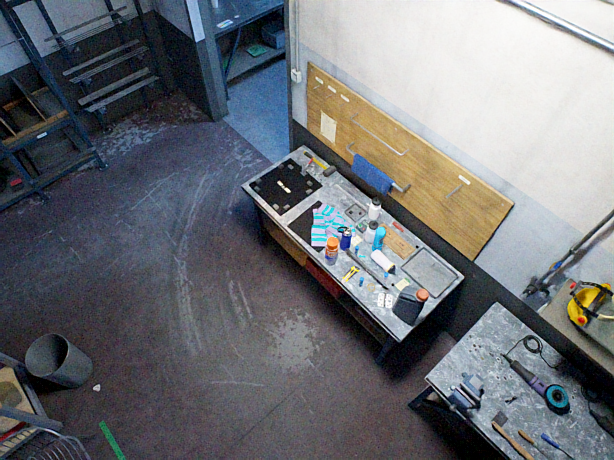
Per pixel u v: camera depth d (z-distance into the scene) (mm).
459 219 2442
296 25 2568
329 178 3158
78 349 3074
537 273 2231
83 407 3059
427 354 3280
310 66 2699
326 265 2753
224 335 3365
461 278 2701
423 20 1875
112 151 4468
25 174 3782
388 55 2159
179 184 4217
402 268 2705
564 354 2429
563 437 2174
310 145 3339
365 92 2466
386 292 2635
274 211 2991
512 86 1728
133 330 3385
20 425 2707
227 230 3915
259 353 3286
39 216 4004
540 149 1796
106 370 3208
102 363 3238
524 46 1593
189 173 4296
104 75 4292
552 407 2257
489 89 1821
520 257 2262
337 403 3082
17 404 2835
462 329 3165
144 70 4366
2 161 4103
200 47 3938
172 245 3826
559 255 2046
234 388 3140
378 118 2481
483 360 2401
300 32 2605
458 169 2218
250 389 3137
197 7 3644
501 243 2315
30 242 3842
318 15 2389
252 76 5154
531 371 2365
